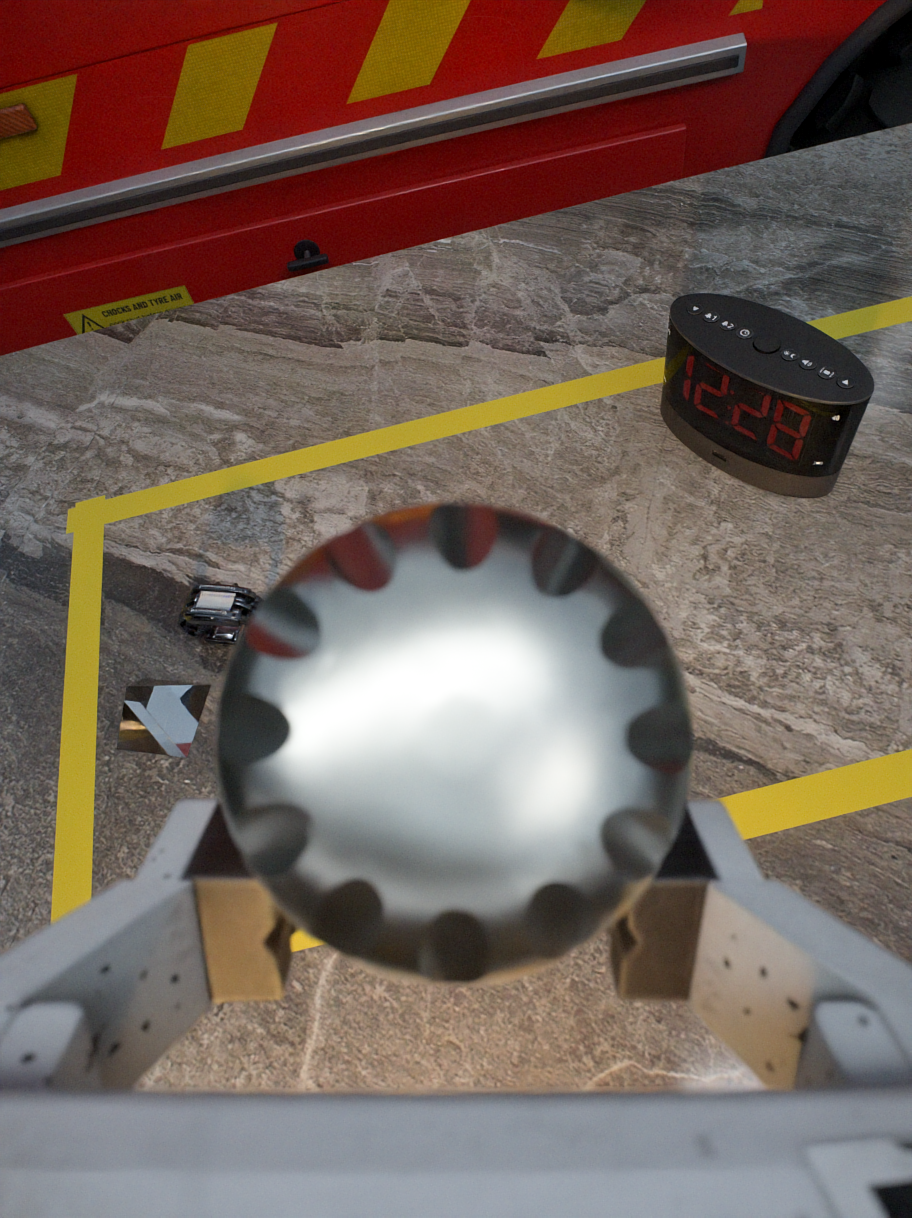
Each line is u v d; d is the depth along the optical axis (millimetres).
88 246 1155
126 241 1158
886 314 697
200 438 743
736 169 829
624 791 63
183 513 700
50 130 1012
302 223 1159
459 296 790
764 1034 80
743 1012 83
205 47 961
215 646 625
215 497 703
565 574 68
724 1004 85
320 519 674
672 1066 441
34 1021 65
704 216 798
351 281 827
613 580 69
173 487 717
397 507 668
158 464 734
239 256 1188
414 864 61
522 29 999
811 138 1390
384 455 699
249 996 90
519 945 63
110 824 563
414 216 1177
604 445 669
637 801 64
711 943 85
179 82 989
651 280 762
